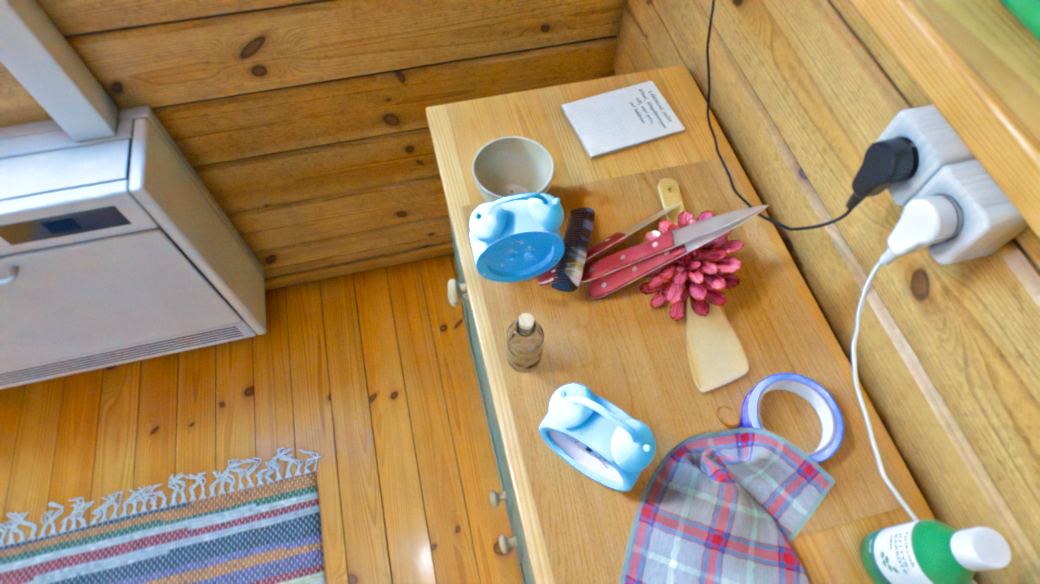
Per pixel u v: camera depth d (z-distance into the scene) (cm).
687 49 94.2
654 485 61.1
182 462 144.0
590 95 88.7
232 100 112.9
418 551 135.1
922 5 27.6
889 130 52.4
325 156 130.4
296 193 138.2
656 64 107.3
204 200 126.6
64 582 130.5
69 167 101.6
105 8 92.5
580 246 72.7
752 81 78.7
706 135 85.2
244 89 110.9
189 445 146.0
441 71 118.3
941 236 47.4
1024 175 23.9
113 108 105.7
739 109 83.1
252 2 97.2
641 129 84.7
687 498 59.0
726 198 79.4
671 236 66.5
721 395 66.1
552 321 70.2
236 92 111.1
